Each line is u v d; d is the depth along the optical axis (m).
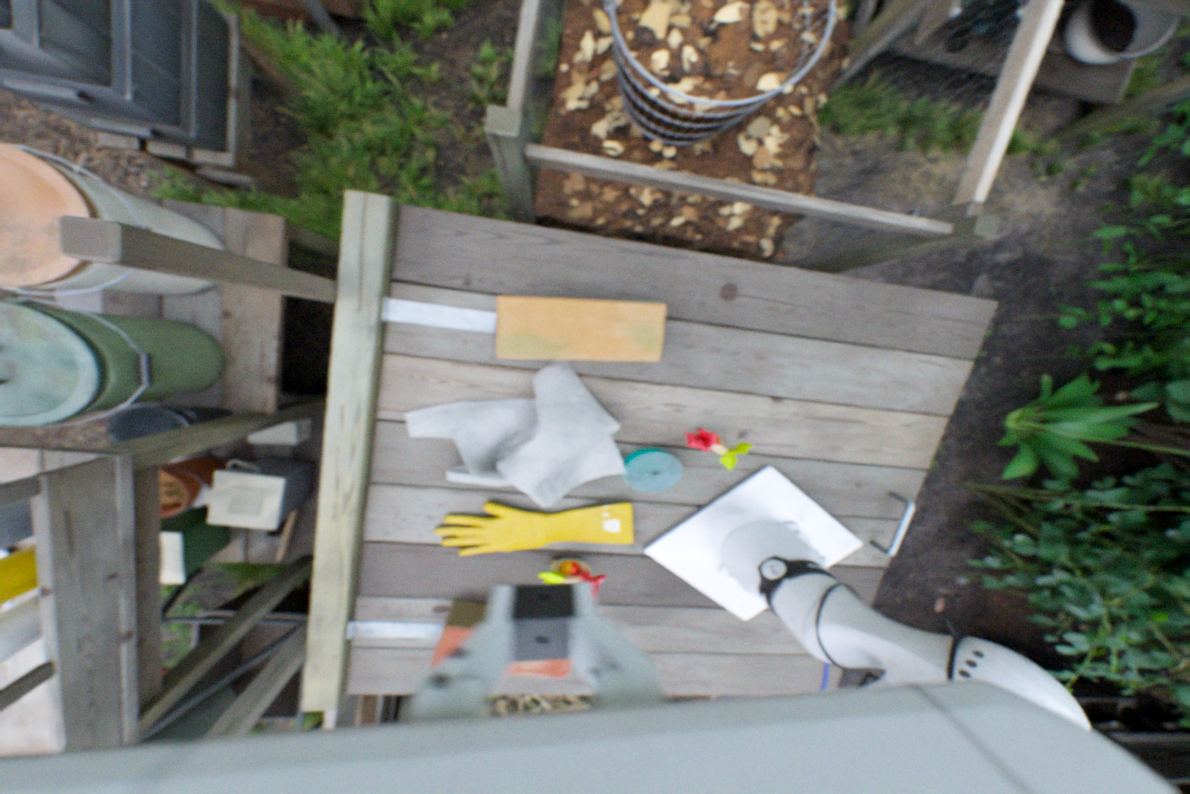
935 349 0.669
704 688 0.786
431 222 0.541
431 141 1.319
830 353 0.650
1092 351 1.528
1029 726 0.067
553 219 0.966
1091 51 1.252
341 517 0.599
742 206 0.958
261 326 0.988
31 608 0.658
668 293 0.598
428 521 0.640
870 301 0.637
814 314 0.631
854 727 0.066
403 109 1.312
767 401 0.658
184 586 1.487
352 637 0.674
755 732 0.065
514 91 0.553
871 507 0.729
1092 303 1.760
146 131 0.876
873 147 1.502
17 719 0.756
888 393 0.679
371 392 0.571
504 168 0.614
